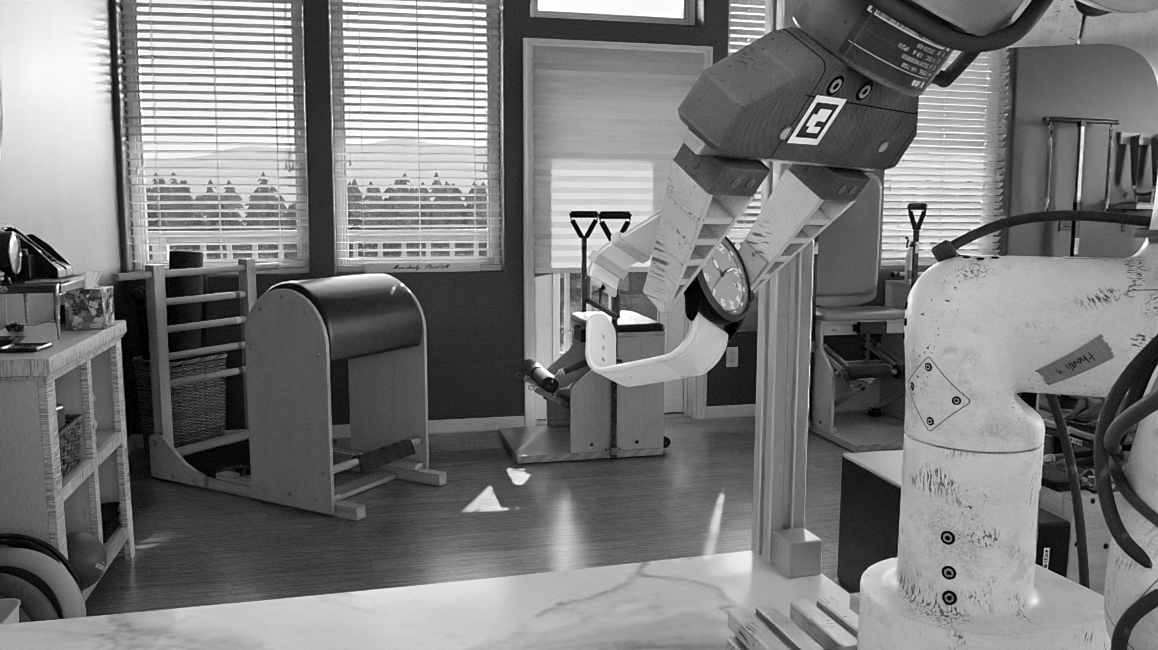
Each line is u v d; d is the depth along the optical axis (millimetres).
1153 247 501
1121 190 5845
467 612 825
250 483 3828
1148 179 5885
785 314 911
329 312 3571
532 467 4333
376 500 3831
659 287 389
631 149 5027
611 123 4982
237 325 4676
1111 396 412
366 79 4742
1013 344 512
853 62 327
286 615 815
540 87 4868
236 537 3385
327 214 4716
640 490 3984
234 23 4547
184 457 4129
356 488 3913
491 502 3814
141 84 4519
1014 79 5573
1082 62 5664
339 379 4829
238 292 4418
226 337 4670
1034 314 507
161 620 801
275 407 3682
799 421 929
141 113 4593
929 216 5595
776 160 363
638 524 3554
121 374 3096
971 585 535
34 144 3295
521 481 4110
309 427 3605
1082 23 502
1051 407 634
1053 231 5757
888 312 4982
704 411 5320
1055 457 2957
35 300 3273
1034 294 510
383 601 847
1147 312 487
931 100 5527
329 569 3093
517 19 4823
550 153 4933
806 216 400
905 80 330
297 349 3591
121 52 4462
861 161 386
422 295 4879
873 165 395
